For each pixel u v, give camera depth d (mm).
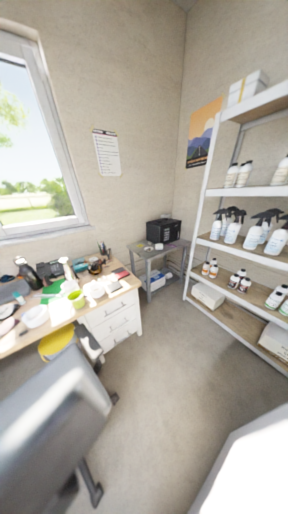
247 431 582
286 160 666
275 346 979
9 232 983
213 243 1057
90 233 1266
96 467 709
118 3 814
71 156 986
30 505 273
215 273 1229
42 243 1081
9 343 589
